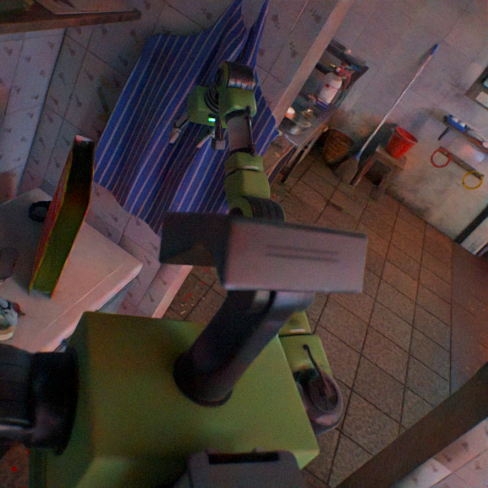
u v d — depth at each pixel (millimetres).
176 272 1600
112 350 600
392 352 3056
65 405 573
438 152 4600
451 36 4191
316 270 519
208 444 570
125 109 1382
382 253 3952
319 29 1158
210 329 597
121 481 545
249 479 513
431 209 4834
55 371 584
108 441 518
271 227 482
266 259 481
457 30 4158
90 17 1041
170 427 563
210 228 474
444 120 4279
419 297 3722
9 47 1233
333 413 767
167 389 597
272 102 1266
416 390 2899
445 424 1597
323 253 523
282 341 801
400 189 4859
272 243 484
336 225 3923
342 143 4568
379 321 3234
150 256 1608
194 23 1252
